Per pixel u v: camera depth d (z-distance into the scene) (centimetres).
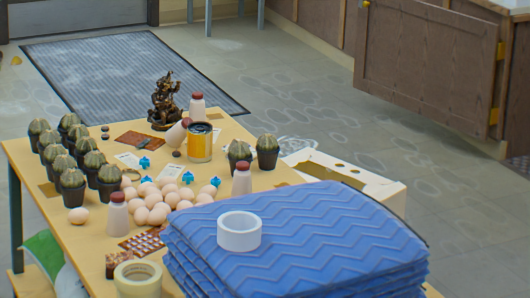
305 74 579.0
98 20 645.1
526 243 401.9
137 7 654.4
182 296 235.2
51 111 519.5
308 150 419.2
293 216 239.0
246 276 214.4
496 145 474.4
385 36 505.5
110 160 303.5
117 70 576.7
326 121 514.7
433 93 487.0
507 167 467.7
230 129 327.3
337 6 588.3
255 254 222.2
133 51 608.3
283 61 599.2
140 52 606.9
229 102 534.4
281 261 220.1
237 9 681.2
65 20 635.4
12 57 595.8
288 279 214.6
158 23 657.8
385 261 223.7
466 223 416.4
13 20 620.7
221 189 287.0
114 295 235.0
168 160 304.3
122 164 301.0
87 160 283.1
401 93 503.0
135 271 235.8
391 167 465.2
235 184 278.9
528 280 376.0
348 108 531.8
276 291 210.9
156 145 312.6
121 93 543.3
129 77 566.5
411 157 476.0
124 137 317.9
